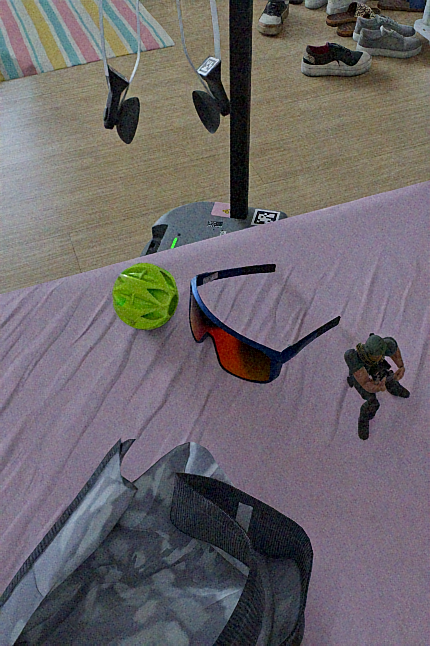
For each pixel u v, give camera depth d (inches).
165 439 23.55
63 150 75.21
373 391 21.20
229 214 56.60
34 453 23.25
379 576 20.05
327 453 23.04
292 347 24.15
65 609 19.02
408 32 90.55
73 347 26.59
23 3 104.15
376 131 76.42
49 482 22.39
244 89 46.43
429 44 90.13
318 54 83.47
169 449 23.24
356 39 91.99
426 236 30.76
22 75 87.61
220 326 24.03
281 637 18.14
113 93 19.60
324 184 69.56
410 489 22.04
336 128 77.07
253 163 72.54
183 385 25.15
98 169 72.44
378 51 88.69
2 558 20.66
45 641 18.39
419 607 19.39
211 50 91.71
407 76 85.28
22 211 67.58
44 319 27.73
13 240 64.43
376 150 73.73
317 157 73.05
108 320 27.58
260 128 77.46
